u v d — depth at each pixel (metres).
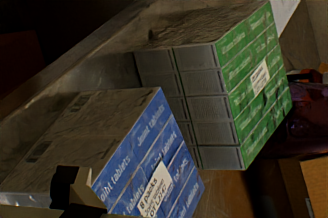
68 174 0.251
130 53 0.660
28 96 0.533
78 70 0.583
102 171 0.451
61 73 0.567
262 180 0.911
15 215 0.204
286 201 0.979
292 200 0.985
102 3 1.449
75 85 0.577
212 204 0.773
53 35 1.562
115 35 0.642
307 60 1.150
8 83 1.090
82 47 0.625
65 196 0.245
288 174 0.969
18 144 0.507
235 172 0.838
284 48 1.056
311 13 1.214
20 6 1.424
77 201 0.236
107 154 0.466
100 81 0.610
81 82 0.585
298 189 0.971
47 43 1.583
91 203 0.229
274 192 0.943
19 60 1.120
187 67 0.634
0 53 1.083
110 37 0.636
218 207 0.785
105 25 0.680
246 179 0.865
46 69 0.591
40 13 1.554
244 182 0.858
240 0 0.923
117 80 0.634
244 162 0.634
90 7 1.471
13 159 0.500
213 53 0.614
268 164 0.937
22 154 0.509
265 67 0.708
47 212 0.208
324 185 0.914
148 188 0.496
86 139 0.497
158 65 0.651
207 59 0.619
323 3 1.195
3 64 1.086
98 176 0.447
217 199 0.785
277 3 1.051
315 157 0.905
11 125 0.503
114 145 0.474
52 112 0.546
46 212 0.208
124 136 0.481
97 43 0.623
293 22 1.110
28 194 0.460
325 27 1.212
